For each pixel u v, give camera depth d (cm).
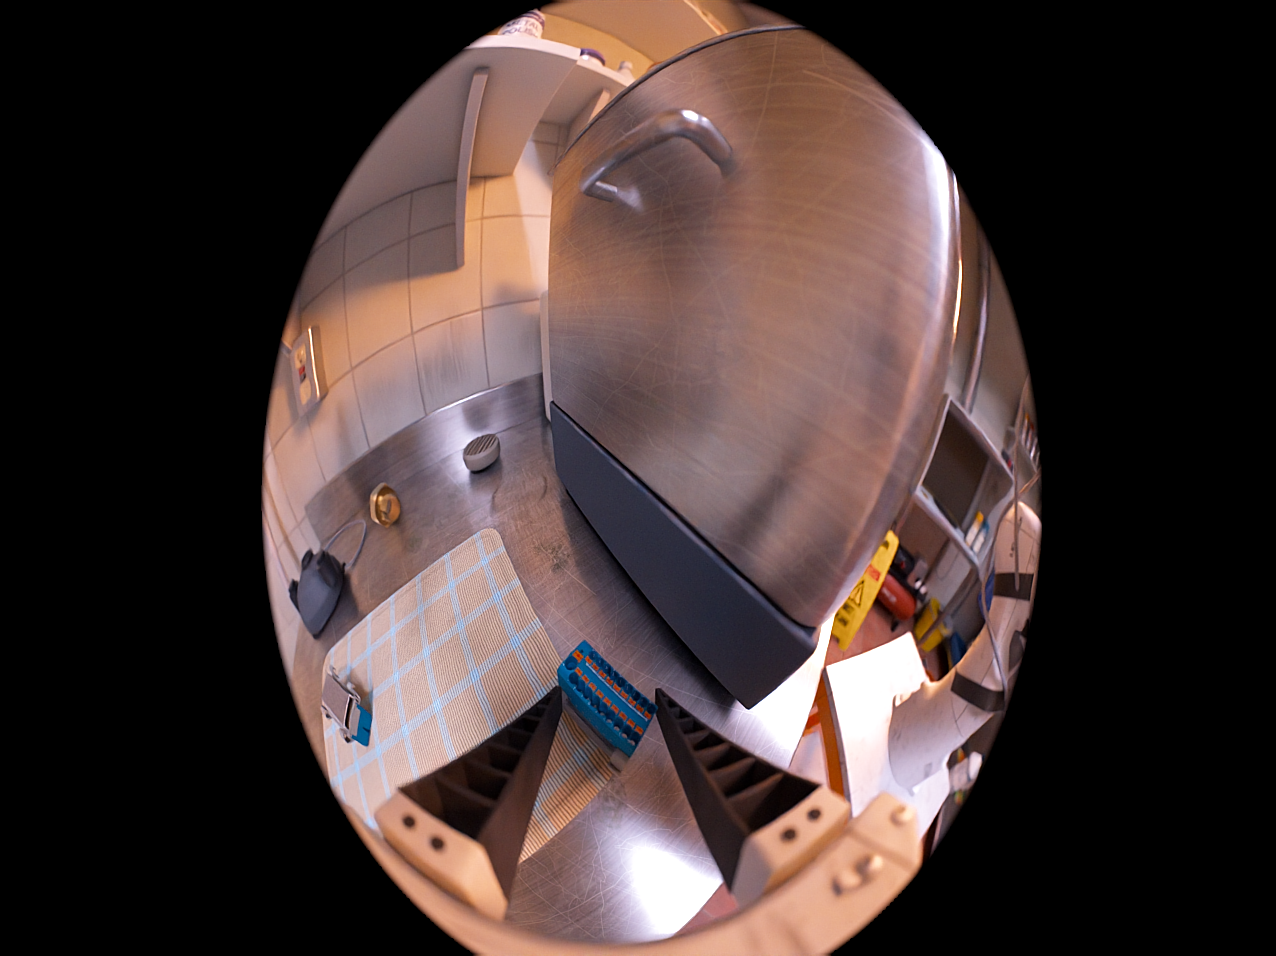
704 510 11.5
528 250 30.6
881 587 101.2
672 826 8.5
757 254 5.7
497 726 10.7
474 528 23.3
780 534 8.5
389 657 9.3
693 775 6.1
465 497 26.8
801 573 8.0
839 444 5.8
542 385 44.5
